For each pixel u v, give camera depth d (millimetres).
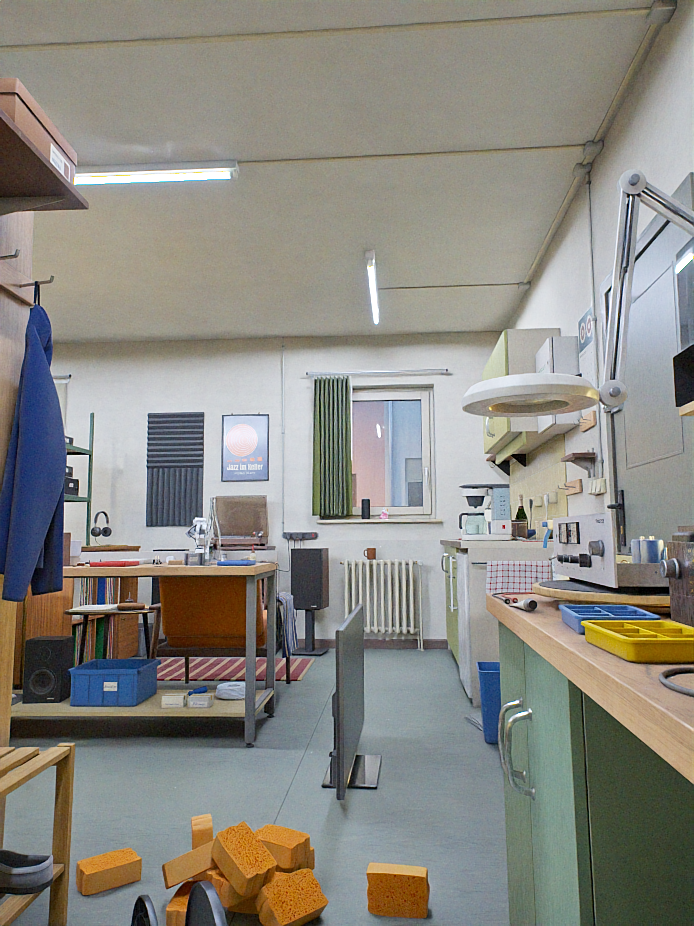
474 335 6101
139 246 4279
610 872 903
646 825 906
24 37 2518
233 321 5761
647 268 2648
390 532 5964
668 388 2458
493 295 5191
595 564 1217
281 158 3300
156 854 2102
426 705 3887
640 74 2707
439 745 3148
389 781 2693
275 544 6024
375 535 5970
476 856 2068
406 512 6085
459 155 3264
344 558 5967
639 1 2373
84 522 6169
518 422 3995
